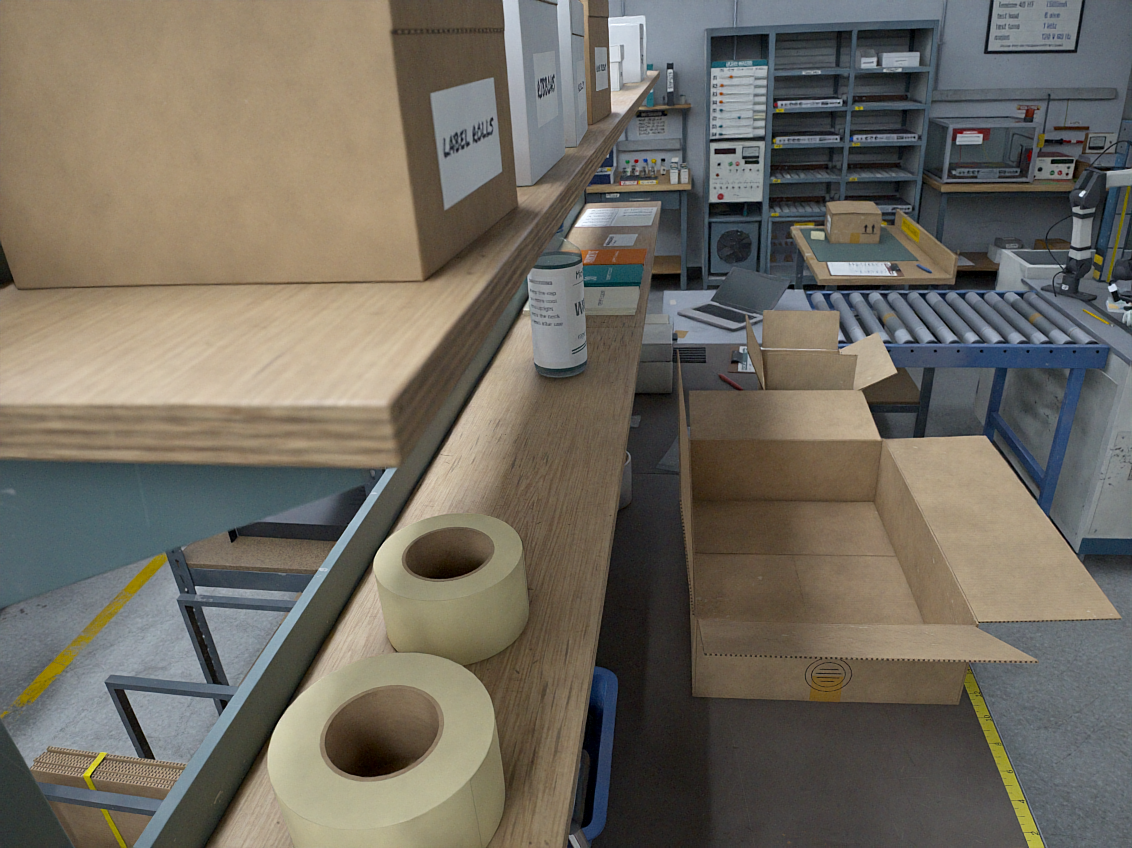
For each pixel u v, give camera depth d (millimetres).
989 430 3301
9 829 356
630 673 1306
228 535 1689
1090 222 2803
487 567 663
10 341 268
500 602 652
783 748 1145
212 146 289
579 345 1196
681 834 1029
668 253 6461
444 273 309
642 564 1577
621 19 1805
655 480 1872
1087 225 2808
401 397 205
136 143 295
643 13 5672
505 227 380
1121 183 2742
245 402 205
